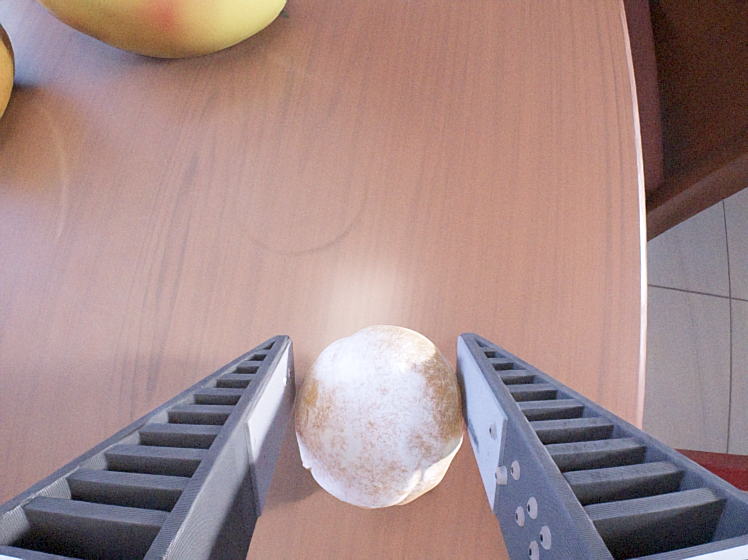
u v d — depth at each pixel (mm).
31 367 172
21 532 60
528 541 76
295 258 181
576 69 201
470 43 205
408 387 126
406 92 198
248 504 93
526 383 113
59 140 198
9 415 167
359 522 157
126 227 186
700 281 937
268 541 156
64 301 179
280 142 194
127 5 163
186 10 168
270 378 116
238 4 173
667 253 954
